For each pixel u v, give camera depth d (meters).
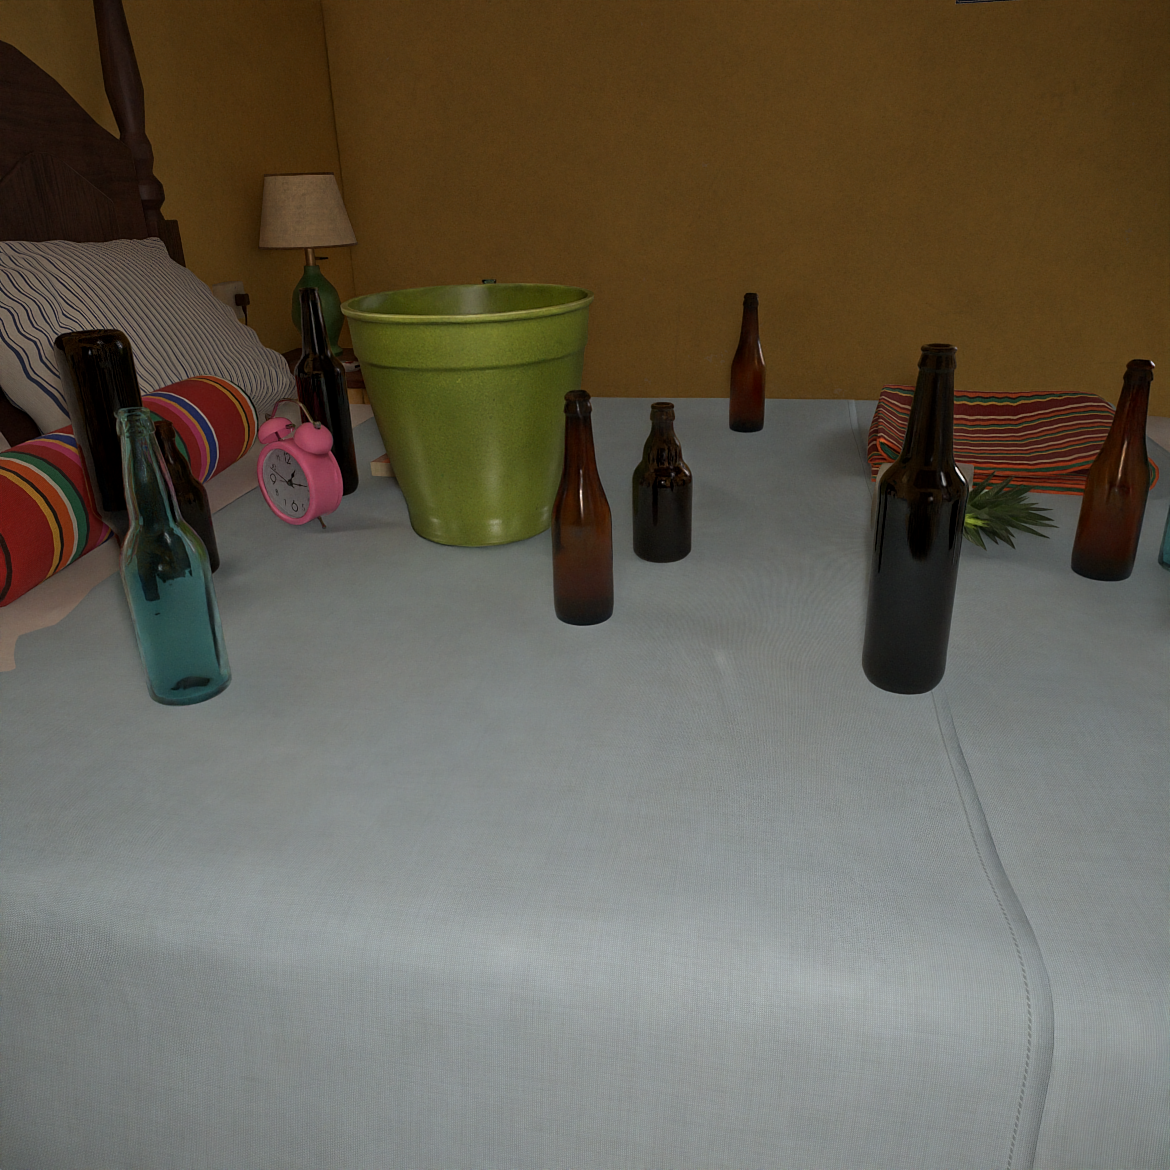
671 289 2.945
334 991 0.575
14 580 1.015
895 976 0.524
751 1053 0.534
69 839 0.653
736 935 0.552
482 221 2.969
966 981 0.519
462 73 2.815
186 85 2.202
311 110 2.794
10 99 1.589
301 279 2.525
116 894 0.606
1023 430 1.477
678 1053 0.543
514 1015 0.557
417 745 0.762
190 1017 0.604
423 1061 0.578
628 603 1.005
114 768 0.744
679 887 0.591
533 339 1.041
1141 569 1.052
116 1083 0.627
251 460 1.608
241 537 1.232
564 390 1.111
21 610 1.033
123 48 1.844
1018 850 0.625
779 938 0.549
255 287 2.535
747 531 1.197
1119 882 0.594
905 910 0.567
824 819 0.660
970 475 1.127
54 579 1.117
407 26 2.793
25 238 1.624
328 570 1.116
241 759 0.751
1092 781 0.694
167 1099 0.621
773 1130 0.546
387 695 0.838
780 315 2.917
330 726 0.793
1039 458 1.327
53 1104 0.639
